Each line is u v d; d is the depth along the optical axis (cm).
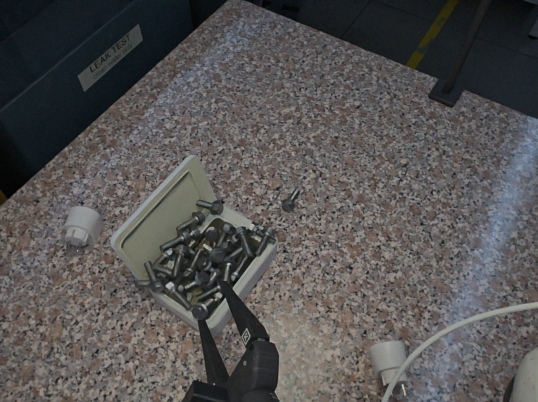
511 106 218.0
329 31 244.7
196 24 188.8
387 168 97.7
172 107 106.1
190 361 76.8
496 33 245.1
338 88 109.7
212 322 75.1
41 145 131.6
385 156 99.3
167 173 96.5
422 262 86.5
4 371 75.7
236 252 81.3
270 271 85.3
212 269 81.3
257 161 98.3
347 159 98.8
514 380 32.4
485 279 84.9
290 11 211.1
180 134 102.0
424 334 79.5
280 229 89.9
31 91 120.4
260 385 56.1
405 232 89.8
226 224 82.7
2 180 193.6
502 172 97.4
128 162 97.9
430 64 232.3
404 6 256.2
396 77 111.8
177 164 97.7
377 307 81.9
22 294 82.5
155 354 77.3
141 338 78.7
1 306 81.4
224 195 93.8
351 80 111.1
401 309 81.8
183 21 162.8
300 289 83.5
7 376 75.3
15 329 79.3
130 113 105.0
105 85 143.3
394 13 253.0
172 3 153.4
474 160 99.0
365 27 246.7
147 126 103.1
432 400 74.0
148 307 81.5
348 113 105.6
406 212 92.1
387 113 105.7
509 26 248.1
